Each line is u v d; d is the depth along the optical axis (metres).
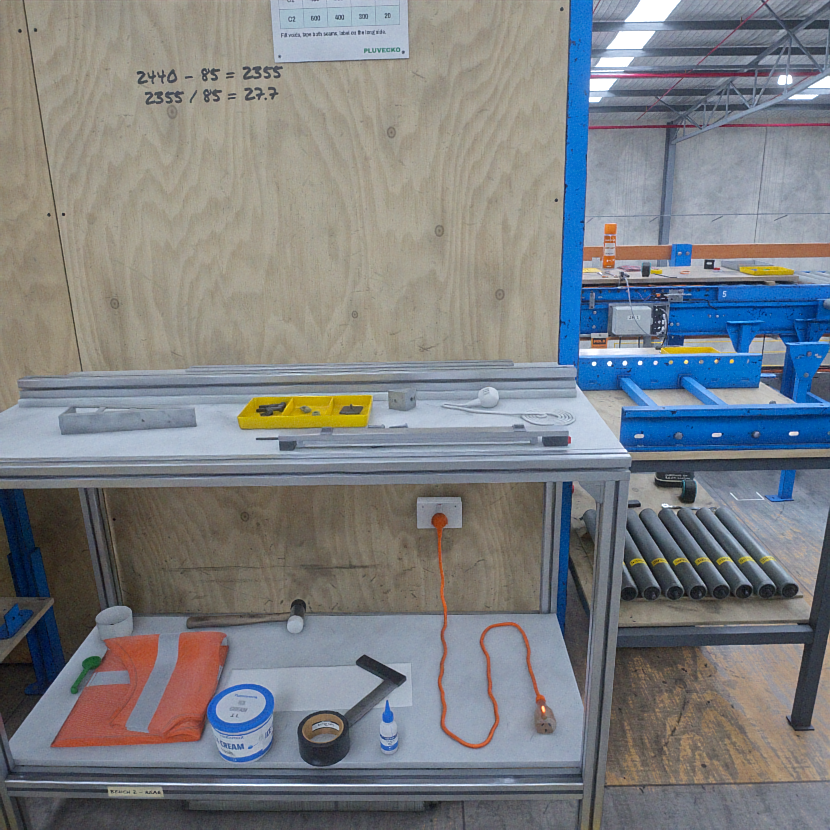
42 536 1.915
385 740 1.357
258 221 1.647
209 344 1.740
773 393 1.902
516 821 1.509
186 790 1.333
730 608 1.735
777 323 3.367
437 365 1.483
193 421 1.302
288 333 1.728
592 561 1.957
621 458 1.107
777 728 1.742
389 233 1.650
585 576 1.900
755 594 1.775
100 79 1.557
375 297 1.697
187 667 1.604
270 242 1.661
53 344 1.748
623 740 1.724
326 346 1.736
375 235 1.652
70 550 1.926
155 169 1.615
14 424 1.346
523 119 1.567
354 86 1.553
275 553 1.915
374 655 1.668
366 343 1.732
